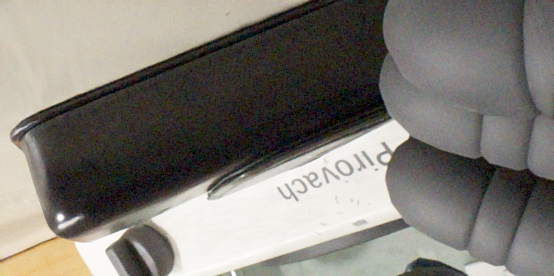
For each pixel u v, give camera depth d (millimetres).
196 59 111
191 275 287
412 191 90
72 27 79
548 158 65
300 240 238
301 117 105
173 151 105
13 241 334
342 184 219
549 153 65
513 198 81
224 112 106
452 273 98
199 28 102
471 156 74
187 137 105
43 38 79
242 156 105
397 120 80
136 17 85
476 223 84
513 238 81
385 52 107
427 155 90
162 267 284
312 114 105
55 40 81
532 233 79
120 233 316
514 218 81
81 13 76
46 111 110
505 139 68
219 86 109
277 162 105
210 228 270
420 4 50
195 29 101
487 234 83
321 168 222
